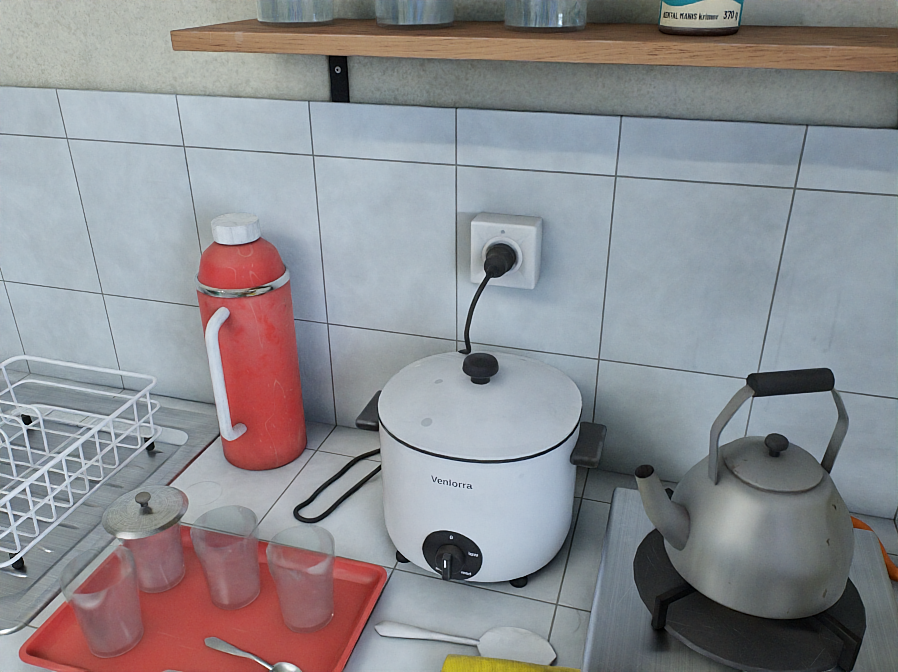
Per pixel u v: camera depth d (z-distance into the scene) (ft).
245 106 3.346
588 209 3.096
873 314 2.946
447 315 3.502
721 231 2.979
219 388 3.249
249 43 2.554
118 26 3.401
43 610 2.865
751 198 2.893
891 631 2.442
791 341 3.085
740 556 2.278
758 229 2.935
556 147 3.026
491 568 2.872
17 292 4.244
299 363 3.876
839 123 2.733
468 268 3.368
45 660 2.581
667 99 2.866
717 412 3.315
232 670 2.603
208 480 3.571
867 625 2.465
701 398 3.309
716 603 2.543
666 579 2.638
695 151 2.880
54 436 3.930
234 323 3.276
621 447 3.533
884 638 2.418
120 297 4.037
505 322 3.429
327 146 3.313
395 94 3.167
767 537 2.254
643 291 3.177
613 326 3.284
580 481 3.547
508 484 2.704
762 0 2.639
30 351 4.418
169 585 2.957
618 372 3.372
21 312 4.302
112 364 4.269
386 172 3.285
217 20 3.253
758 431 3.297
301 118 3.292
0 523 3.327
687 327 3.189
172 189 3.646
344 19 3.029
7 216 4.024
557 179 3.080
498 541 2.815
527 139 3.046
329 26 2.731
